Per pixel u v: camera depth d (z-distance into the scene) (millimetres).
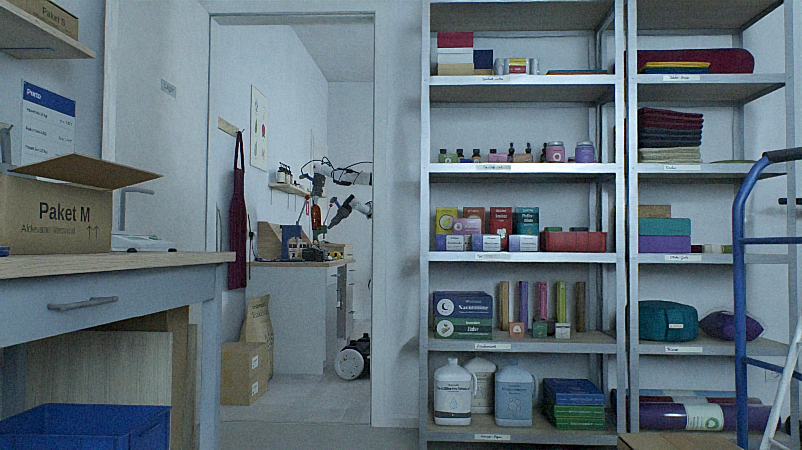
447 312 2649
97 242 1345
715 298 2981
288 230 4385
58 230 1205
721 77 2564
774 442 992
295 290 4293
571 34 3047
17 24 1661
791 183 2531
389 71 3110
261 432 2927
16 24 1661
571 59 3062
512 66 2703
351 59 6695
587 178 3016
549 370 3011
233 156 4086
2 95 1905
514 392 2643
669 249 2620
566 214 3035
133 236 1666
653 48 3043
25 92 2004
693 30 3016
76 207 1266
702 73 2609
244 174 4324
